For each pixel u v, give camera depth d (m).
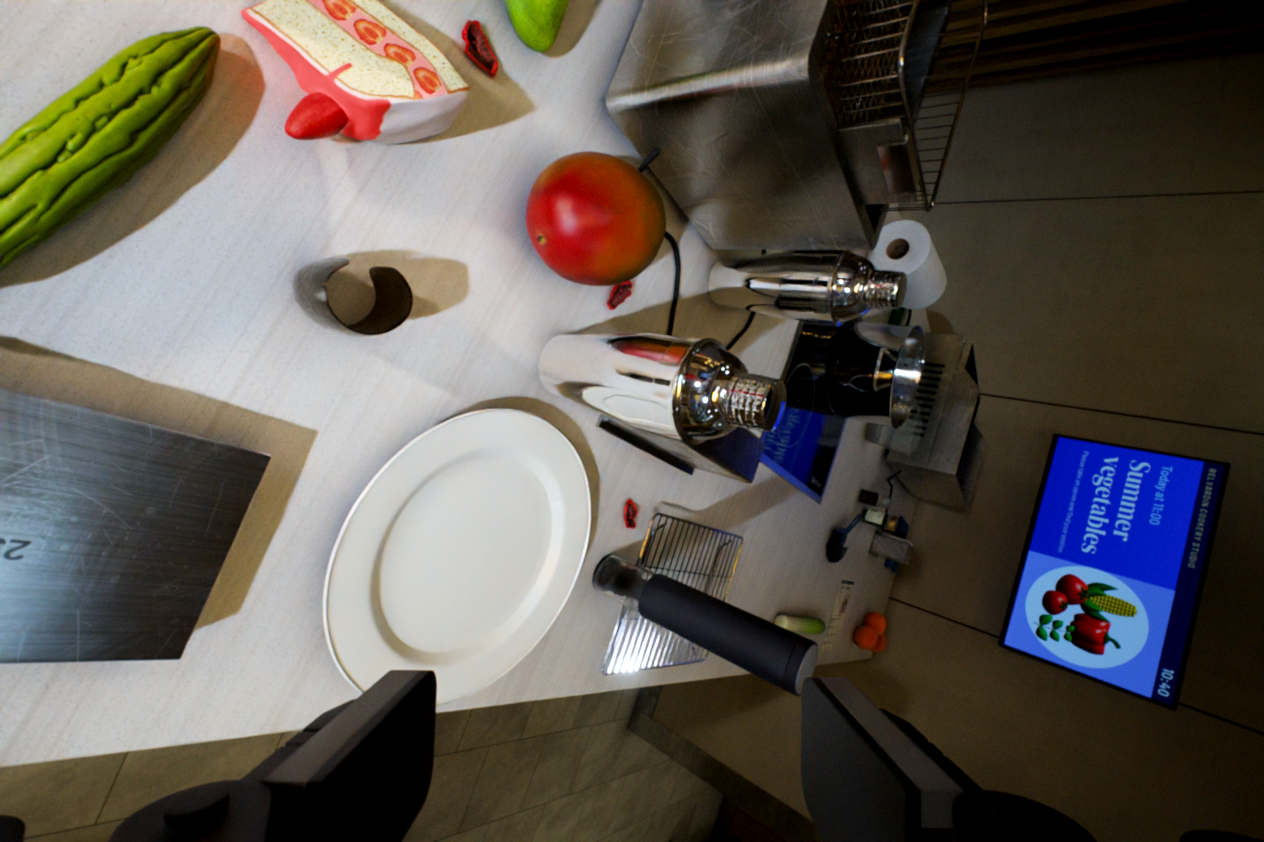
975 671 2.005
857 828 0.074
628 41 0.529
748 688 2.404
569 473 0.583
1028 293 2.287
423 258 0.432
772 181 0.539
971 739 1.953
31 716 0.310
